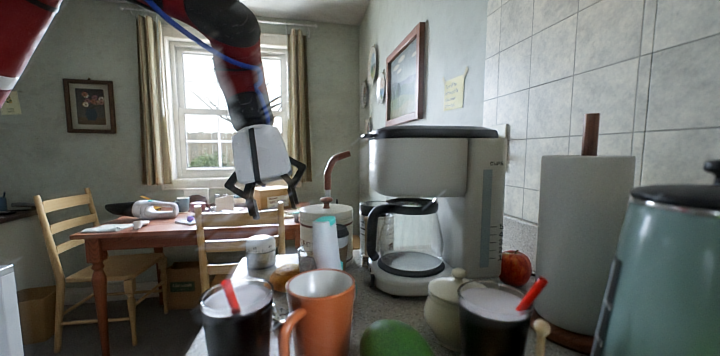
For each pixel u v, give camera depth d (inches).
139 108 84.97
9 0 21.39
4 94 23.95
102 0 83.68
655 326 8.07
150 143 84.89
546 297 16.15
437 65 42.74
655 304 8.12
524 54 25.56
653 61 16.18
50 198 85.90
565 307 15.28
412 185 18.85
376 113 78.89
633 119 17.22
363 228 26.98
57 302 66.50
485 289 13.25
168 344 70.84
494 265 20.19
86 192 77.93
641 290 8.51
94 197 88.24
